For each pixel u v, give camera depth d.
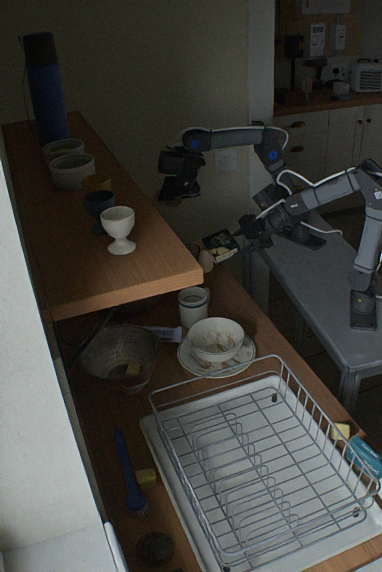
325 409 1.229
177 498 1.042
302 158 3.654
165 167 1.553
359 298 1.464
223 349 1.406
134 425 1.218
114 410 1.260
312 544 0.917
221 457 1.126
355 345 1.389
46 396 0.612
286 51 3.643
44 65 1.113
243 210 2.098
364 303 1.463
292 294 1.644
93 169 1.004
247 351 1.396
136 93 1.695
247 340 1.429
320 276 1.672
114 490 1.069
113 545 0.748
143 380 1.247
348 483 1.047
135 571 0.916
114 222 0.747
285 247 1.834
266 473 1.084
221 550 0.817
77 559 0.729
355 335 1.423
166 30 1.618
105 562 0.725
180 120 1.802
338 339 1.413
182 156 1.560
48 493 0.703
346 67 3.933
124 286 0.712
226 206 2.059
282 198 1.483
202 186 1.973
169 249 0.789
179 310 1.503
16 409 0.606
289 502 0.921
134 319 1.559
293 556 0.922
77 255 0.788
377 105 3.649
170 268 0.744
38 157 1.171
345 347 1.384
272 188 1.500
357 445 1.061
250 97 1.832
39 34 1.079
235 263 2.223
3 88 1.528
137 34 1.593
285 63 3.746
